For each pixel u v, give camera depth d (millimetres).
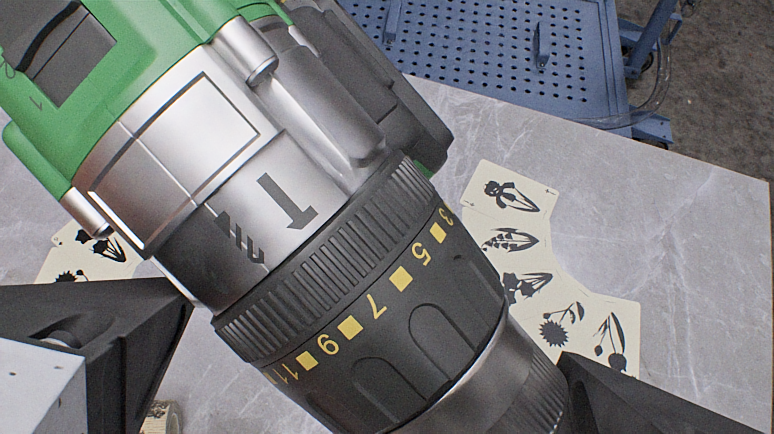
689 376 518
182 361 500
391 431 119
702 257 581
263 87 108
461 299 116
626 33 1631
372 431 118
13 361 70
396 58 1441
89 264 538
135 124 98
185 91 98
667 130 1458
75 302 99
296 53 115
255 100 102
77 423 75
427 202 119
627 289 558
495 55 1467
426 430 119
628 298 553
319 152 110
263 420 480
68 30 97
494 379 120
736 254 585
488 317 120
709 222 602
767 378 519
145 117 98
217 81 99
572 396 136
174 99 98
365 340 109
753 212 612
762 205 618
